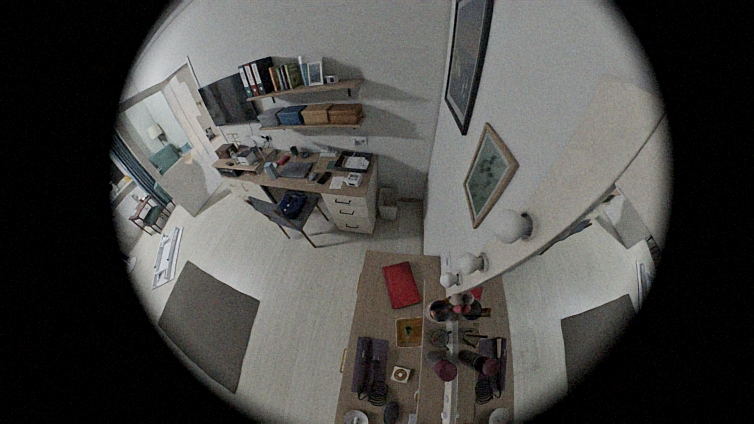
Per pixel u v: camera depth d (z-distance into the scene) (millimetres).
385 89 1239
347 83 1073
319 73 1061
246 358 723
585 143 119
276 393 569
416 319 650
